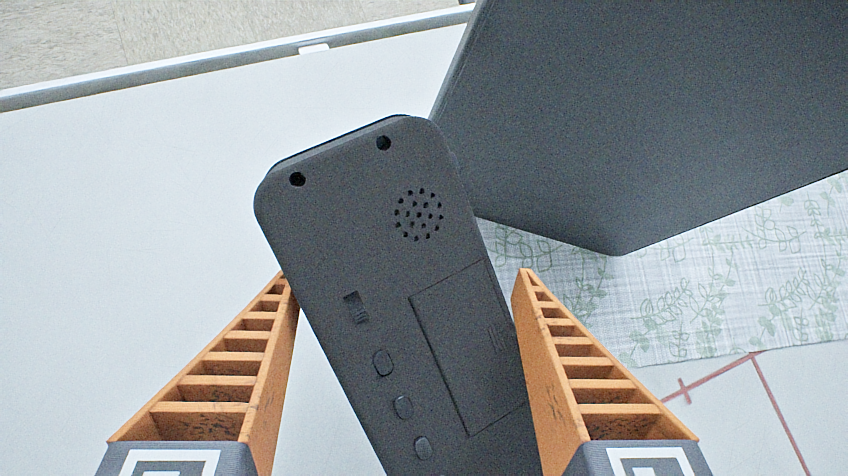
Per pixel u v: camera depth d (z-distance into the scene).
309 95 0.362
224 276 0.316
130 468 0.095
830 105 0.177
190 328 0.304
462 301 0.154
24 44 1.111
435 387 0.155
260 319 0.134
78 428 0.278
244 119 0.346
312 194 0.133
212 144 0.337
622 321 0.367
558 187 0.286
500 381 0.164
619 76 0.187
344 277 0.139
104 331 0.293
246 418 0.106
